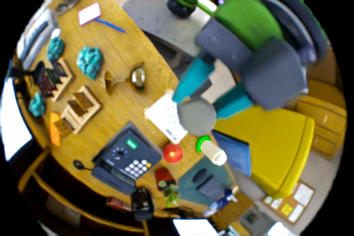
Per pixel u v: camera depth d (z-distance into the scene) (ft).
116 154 0.917
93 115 0.847
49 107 0.582
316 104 1.106
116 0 1.848
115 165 0.959
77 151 0.827
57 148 0.693
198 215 2.437
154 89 1.027
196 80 0.290
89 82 0.758
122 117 0.971
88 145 0.877
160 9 1.180
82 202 0.888
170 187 1.011
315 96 1.103
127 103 0.959
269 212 1.656
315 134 1.348
